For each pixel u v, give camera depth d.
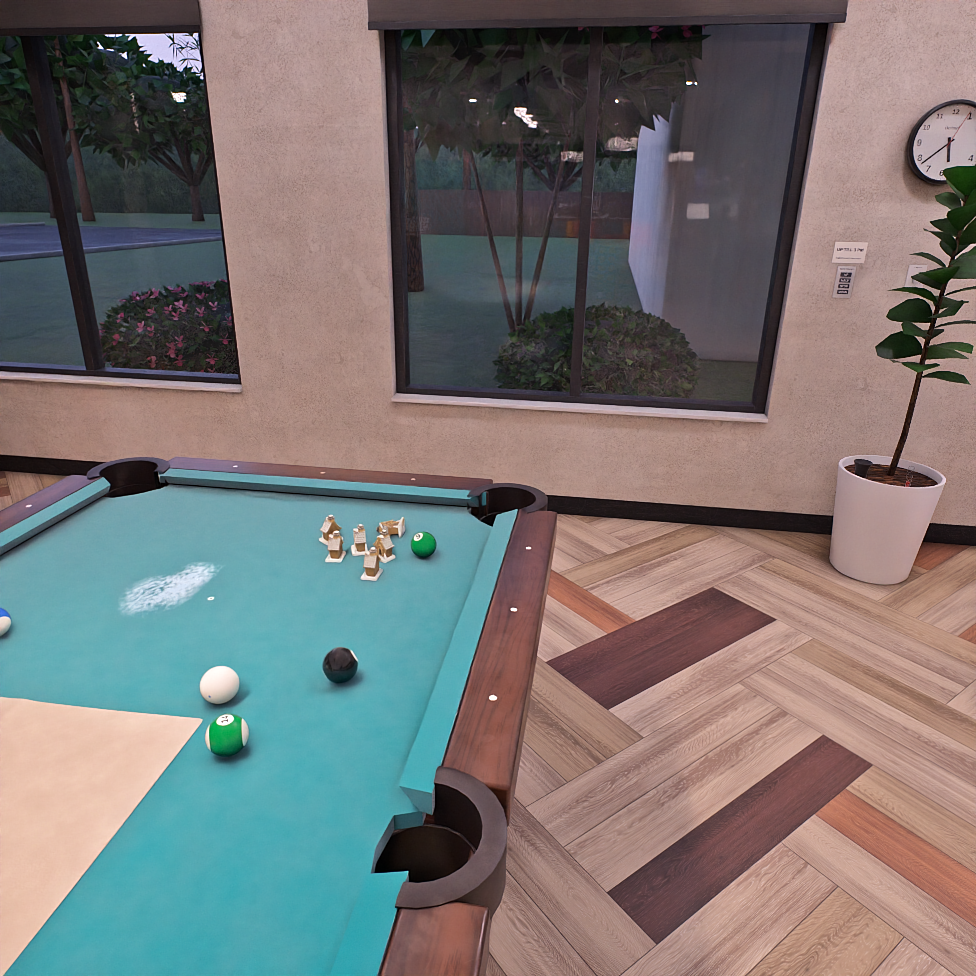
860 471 2.927
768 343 3.252
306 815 0.893
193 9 3.005
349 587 1.418
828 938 1.555
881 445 3.277
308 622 1.299
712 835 1.804
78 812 0.891
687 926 1.576
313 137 3.167
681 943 1.539
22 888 0.792
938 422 3.202
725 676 2.413
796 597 2.907
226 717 0.976
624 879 1.683
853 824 1.843
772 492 3.437
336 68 3.051
